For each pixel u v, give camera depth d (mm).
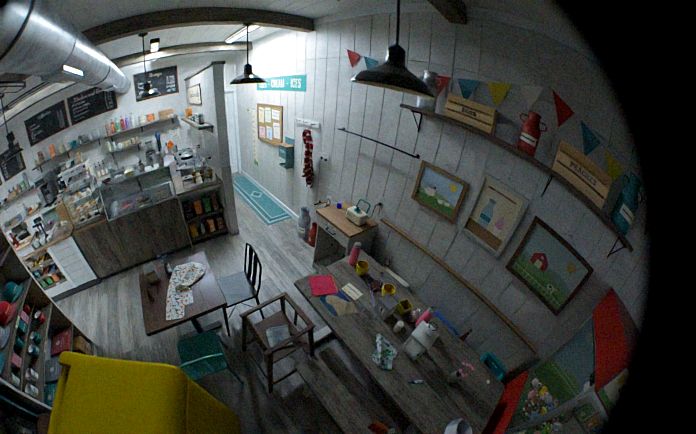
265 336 1623
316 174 2834
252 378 1796
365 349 1278
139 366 646
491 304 1214
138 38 1468
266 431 1424
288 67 2402
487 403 818
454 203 1373
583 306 465
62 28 259
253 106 3638
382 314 1433
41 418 528
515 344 1004
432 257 1652
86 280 2373
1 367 422
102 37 859
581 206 448
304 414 1543
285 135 3117
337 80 1880
